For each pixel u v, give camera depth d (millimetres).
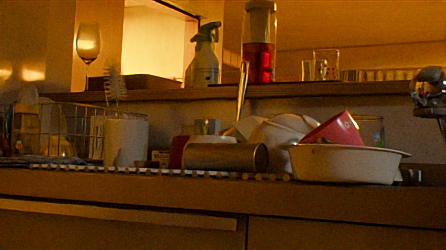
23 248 1080
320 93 1468
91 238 1005
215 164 983
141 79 1918
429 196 725
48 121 1689
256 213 834
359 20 6197
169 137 1704
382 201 751
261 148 954
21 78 1879
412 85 962
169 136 1704
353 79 7193
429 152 1357
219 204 864
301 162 791
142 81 1917
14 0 1856
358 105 1446
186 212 919
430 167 1344
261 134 961
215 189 869
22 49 1882
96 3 3852
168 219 906
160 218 914
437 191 721
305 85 1489
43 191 1033
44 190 1032
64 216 1038
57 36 2011
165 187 911
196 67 1827
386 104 1413
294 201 808
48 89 1977
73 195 999
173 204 902
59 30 2019
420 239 750
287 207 813
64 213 1008
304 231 825
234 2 5734
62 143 1506
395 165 785
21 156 1309
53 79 1996
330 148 763
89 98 1828
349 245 793
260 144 930
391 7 5679
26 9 1896
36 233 1067
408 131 1383
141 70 5532
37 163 1138
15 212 1097
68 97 1870
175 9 4672
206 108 1652
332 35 6907
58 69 2015
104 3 3916
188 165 979
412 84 962
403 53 7102
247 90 1567
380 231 775
